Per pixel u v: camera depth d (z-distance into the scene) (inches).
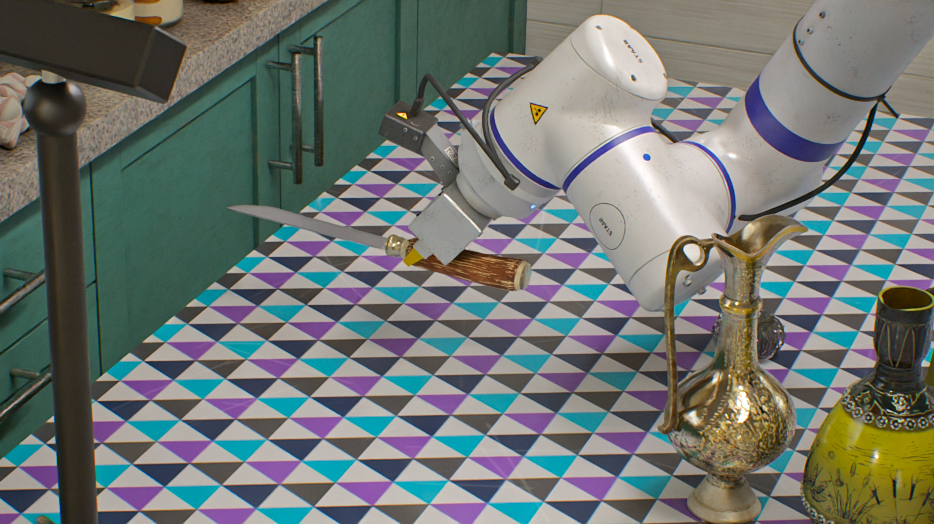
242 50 97.02
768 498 75.37
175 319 86.83
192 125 97.89
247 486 75.25
